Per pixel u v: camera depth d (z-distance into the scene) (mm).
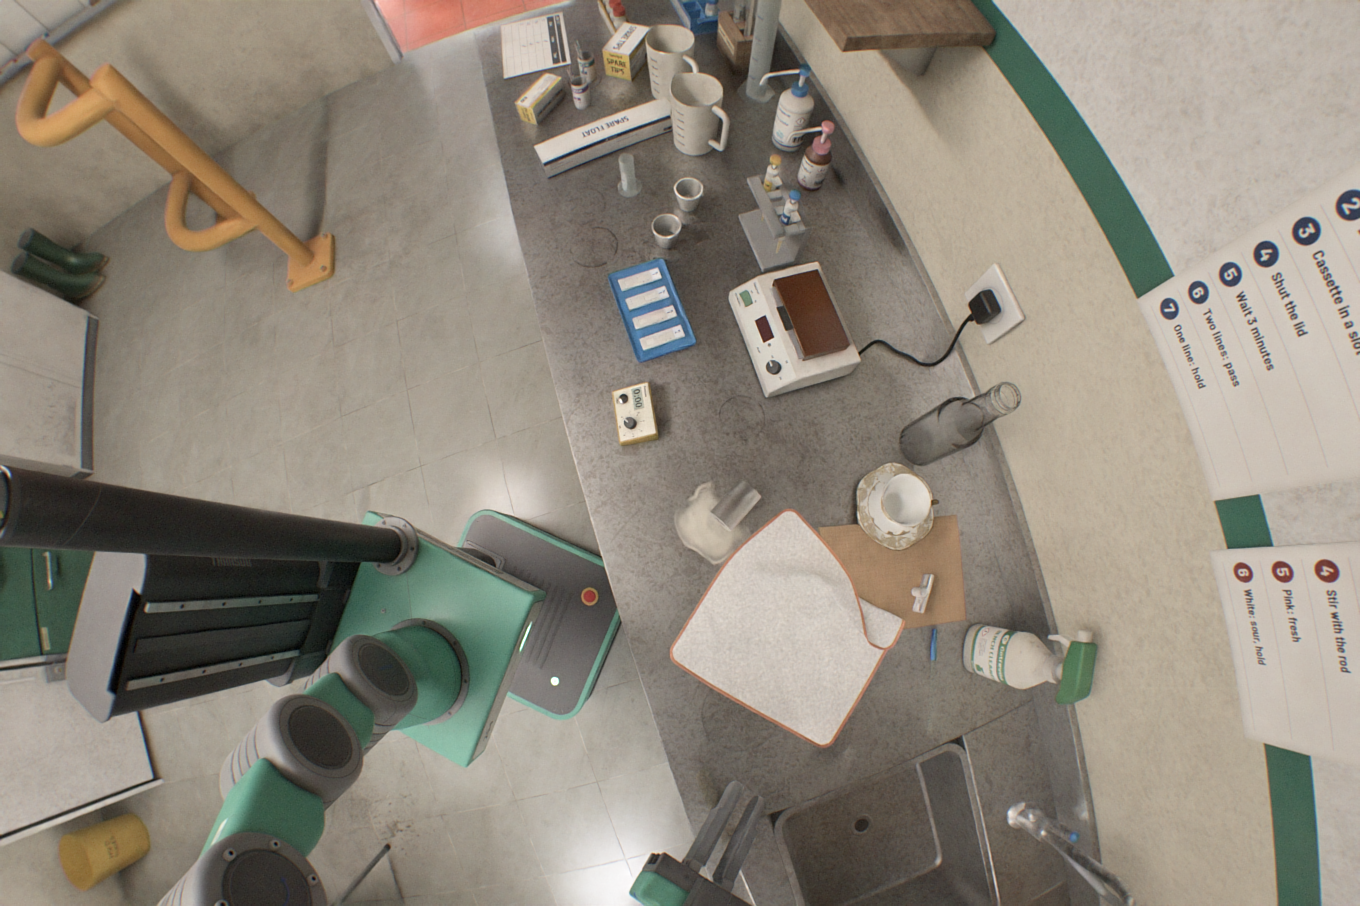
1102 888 550
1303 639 282
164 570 380
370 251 1816
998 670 627
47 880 1119
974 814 693
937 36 406
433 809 1518
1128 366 427
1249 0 187
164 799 1485
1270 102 207
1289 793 297
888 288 816
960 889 749
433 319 1767
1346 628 243
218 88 1640
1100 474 508
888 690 724
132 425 1720
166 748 1519
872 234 815
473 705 688
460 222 1828
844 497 766
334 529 545
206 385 1741
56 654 1217
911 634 736
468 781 1536
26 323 1391
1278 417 279
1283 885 294
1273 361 272
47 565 1270
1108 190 374
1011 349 604
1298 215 218
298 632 623
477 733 683
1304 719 282
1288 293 244
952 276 673
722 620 739
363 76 1967
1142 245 362
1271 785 316
